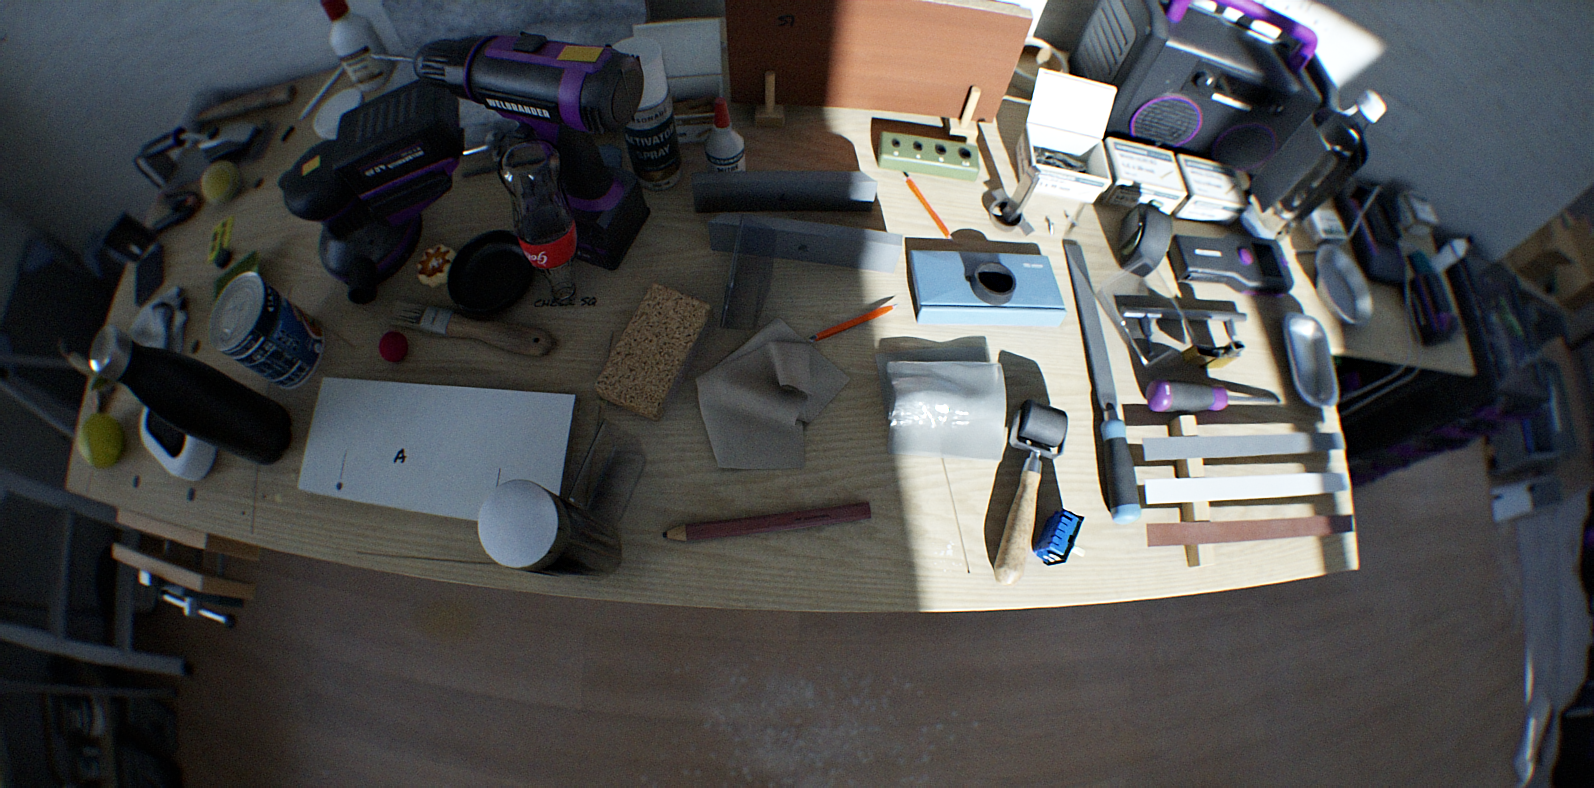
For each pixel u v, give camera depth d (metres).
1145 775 1.173
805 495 0.525
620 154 0.633
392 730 1.167
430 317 0.555
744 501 0.522
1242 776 1.153
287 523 0.496
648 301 0.549
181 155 0.674
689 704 1.235
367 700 1.186
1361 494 1.407
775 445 0.535
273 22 0.606
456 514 0.492
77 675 0.812
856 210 0.615
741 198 0.593
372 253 0.547
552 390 0.549
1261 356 0.583
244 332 0.445
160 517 0.484
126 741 0.978
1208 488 0.511
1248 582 0.501
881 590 0.500
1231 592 1.320
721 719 1.227
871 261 0.580
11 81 0.373
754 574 0.502
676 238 0.604
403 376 0.550
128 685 1.043
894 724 1.229
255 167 0.651
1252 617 1.296
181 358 0.366
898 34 0.537
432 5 0.605
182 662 1.122
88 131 0.633
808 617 1.304
